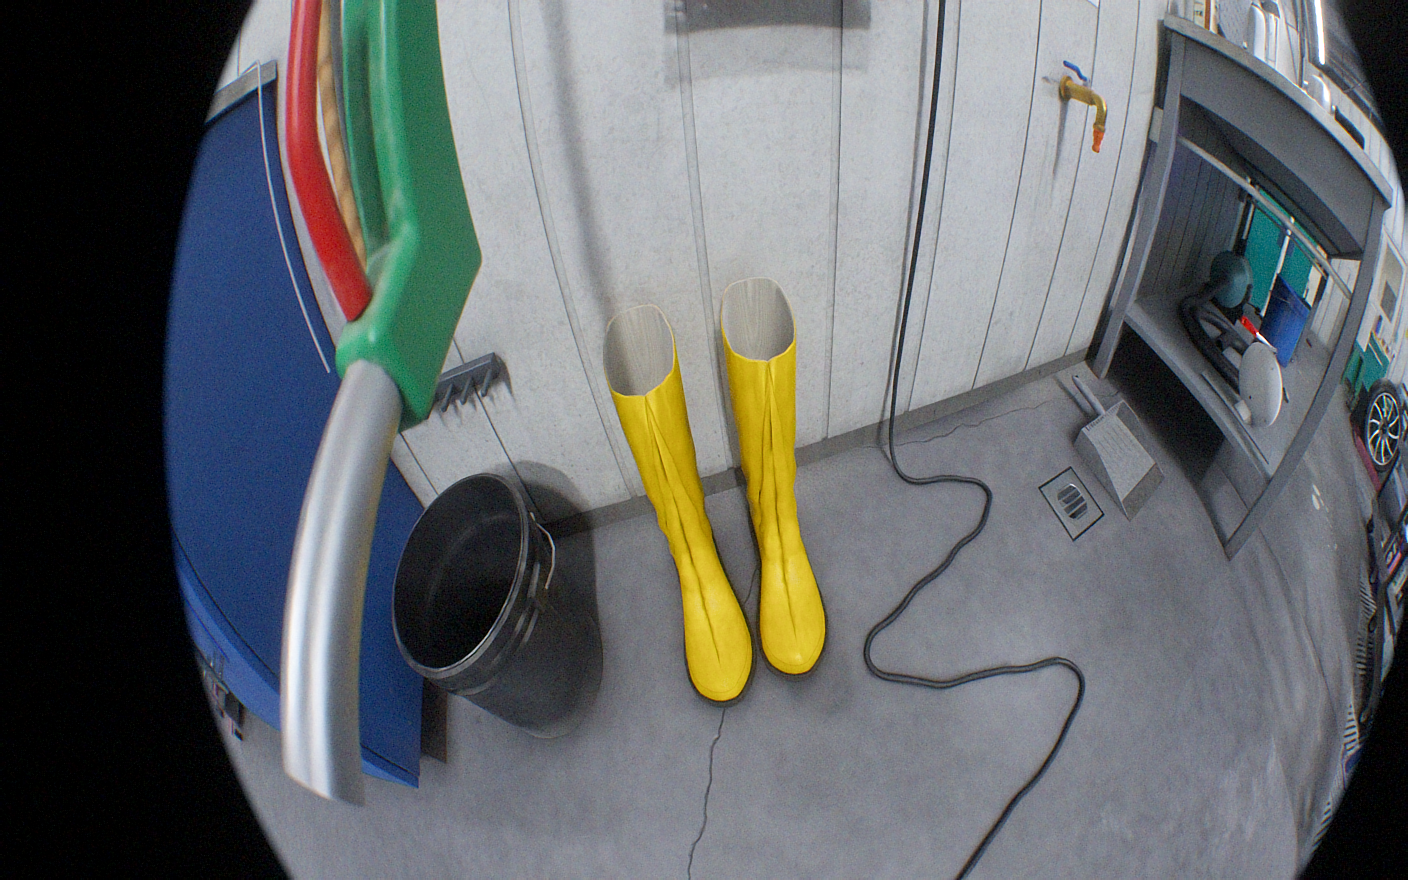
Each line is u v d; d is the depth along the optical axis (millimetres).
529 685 356
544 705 387
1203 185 812
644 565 651
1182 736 343
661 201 442
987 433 841
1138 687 437
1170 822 253
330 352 291
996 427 852
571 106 340
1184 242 940
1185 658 434
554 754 425
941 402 846
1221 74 332
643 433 414
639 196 429
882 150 498
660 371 515
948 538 679
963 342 768
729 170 451
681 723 486
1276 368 421
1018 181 597
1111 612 540
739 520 715
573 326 486
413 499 484
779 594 559
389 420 52
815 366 670
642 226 450
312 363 248
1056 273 759
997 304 744
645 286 494
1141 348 1079
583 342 504
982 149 539
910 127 489
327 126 150
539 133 340
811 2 361
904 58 429
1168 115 525
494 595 503
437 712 390
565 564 641
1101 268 814
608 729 467
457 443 489
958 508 719
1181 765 310
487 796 349
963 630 567
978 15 409
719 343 582
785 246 534
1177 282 1067
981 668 523
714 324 567
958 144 523
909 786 423
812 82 420
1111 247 785
